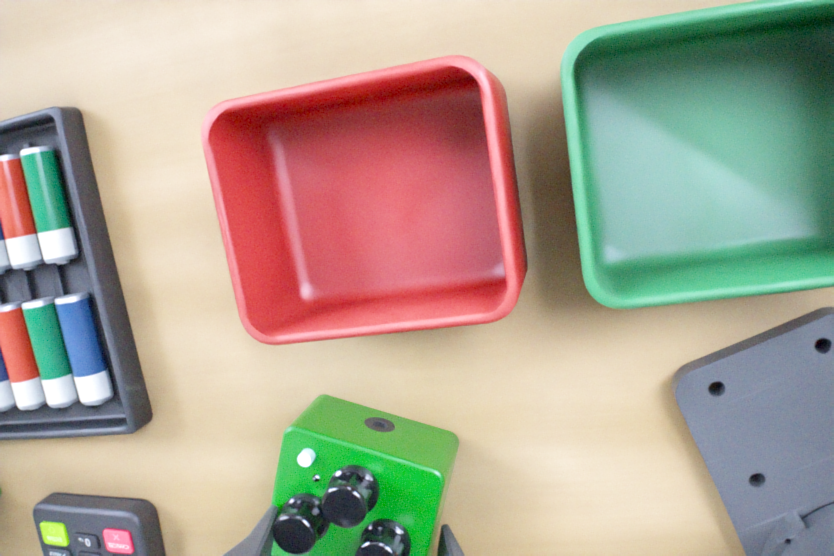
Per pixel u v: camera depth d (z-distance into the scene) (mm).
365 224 275
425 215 269
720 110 239
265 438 311
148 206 297
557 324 271
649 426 273
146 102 287
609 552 288
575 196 211
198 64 278
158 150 290
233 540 327
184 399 315
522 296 272
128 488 333
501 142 216
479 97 254
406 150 265
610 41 207
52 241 290
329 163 272
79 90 292
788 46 229
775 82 233
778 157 238
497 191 215
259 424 310
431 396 289
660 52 237
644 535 283
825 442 250
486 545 299
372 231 275
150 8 277
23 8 289
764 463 256
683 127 243
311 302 284
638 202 251
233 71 276
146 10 278
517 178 262
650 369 268
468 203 264
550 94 253
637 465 277
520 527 294
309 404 302
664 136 244
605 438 278
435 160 263
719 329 259
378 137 266
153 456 326
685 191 247
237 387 308
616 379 271
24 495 350
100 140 295
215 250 295
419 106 260
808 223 241
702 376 254
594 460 281
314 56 268
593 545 289
